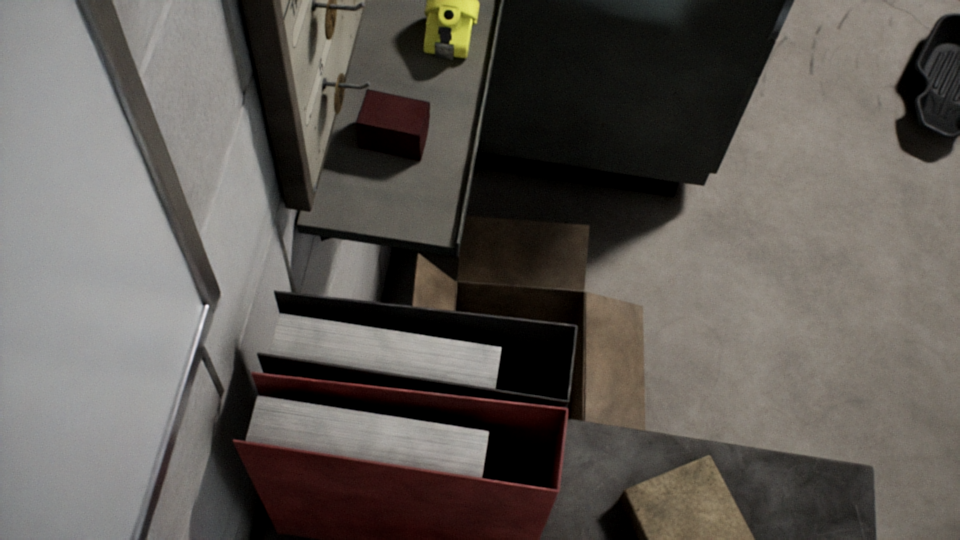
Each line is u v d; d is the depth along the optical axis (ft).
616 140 7.032
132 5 2.037
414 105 3.904
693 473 3.923
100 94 1.850
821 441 6.803
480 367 3.129
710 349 7.074
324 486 3.205
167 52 2.262
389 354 3.132
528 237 6.508
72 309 1.871
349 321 3.296
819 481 4.069
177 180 2.286
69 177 1.775
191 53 2.419
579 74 6.491
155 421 2.441
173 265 2.399
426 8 4.169
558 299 6.633
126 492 2.313
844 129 8.041
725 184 7.730
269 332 3.698
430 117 4.090
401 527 3.512
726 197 7.675
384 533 3.618
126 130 1.996
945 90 8.282
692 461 4.077
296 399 3.184
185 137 2.468
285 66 2.919
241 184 3.031
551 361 3.415
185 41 2.365
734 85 6.376
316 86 3.364
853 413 6.911
